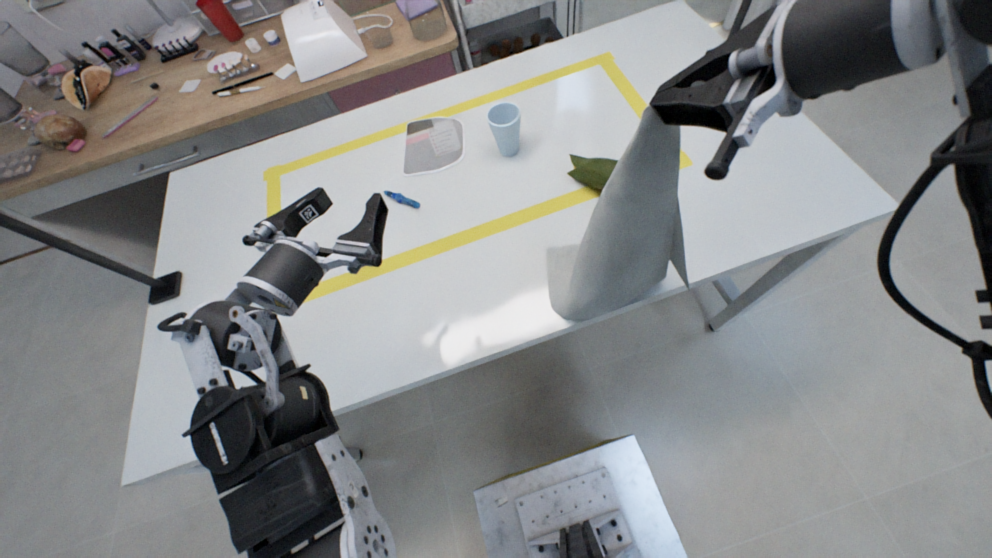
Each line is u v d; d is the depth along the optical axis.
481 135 0.830
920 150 1.483
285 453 0.270
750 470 1.094
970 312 1.199
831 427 1.113
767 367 1.210
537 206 0.723
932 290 1.245
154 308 0.742
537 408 1.252
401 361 0.622
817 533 1.011
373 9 1.074
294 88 0.956
